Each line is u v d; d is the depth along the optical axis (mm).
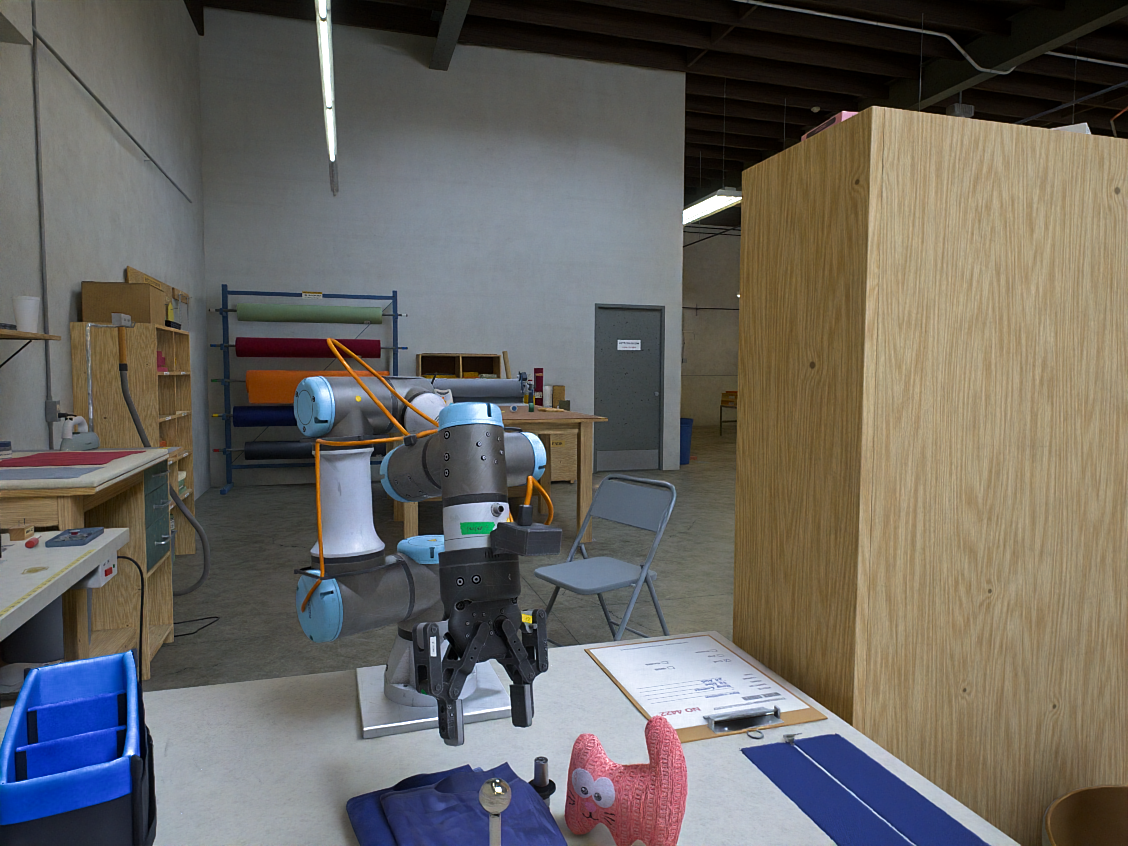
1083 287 1047
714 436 14020
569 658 1152
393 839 666
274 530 5560
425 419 908
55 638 2497
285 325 7741
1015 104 10135
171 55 6151
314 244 7773
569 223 8566
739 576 1257
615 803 674
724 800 771
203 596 3925
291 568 4491
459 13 6760
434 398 939
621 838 681
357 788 790
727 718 923
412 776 761
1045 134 1009
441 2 7251
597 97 8567
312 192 7735
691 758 855
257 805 758
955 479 1002
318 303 7823
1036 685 1069
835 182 997
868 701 984
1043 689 1074
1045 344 1033
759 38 8276
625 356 8907
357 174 7853
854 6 7214
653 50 8561
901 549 983
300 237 7729
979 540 1021
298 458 7498
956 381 992
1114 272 1062
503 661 690
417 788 730
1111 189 1050
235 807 755
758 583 1199
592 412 8798
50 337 2932
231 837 706
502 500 683
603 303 8750
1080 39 8062
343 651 3164
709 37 8100
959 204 975
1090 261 1047
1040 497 1048
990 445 1016
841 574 996
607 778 684
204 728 921
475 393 7106
